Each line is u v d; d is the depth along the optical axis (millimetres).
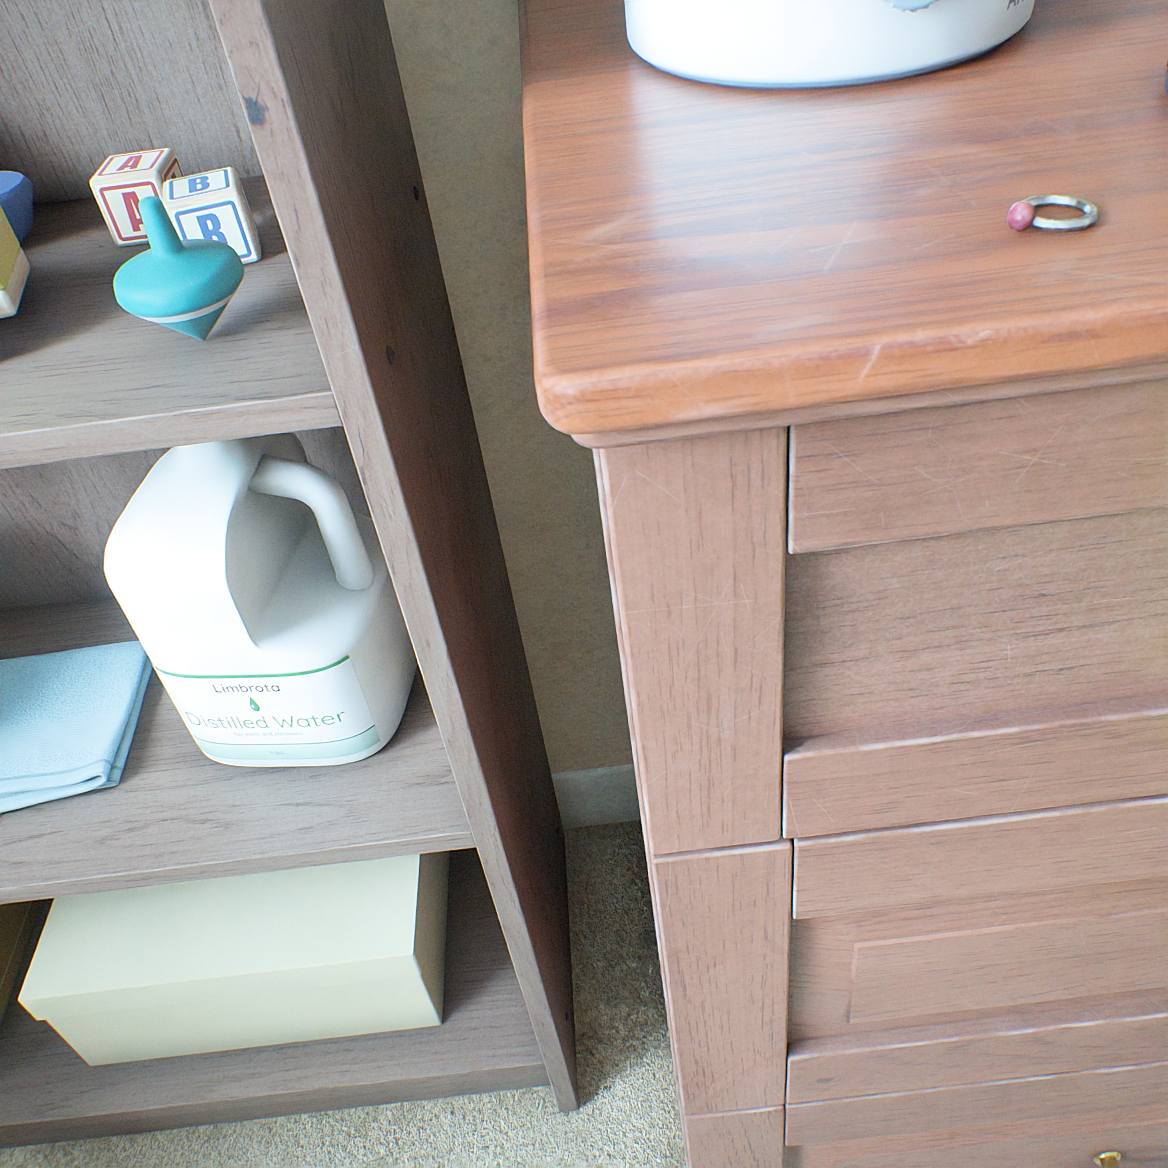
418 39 658
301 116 389
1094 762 402
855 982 506
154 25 619
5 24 614
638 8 416
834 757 389
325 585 698
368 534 743
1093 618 363
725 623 340
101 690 798
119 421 465
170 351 508
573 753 1124
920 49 379
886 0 356
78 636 867
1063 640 369
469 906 1028
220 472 626
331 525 666
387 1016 923
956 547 337
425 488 556
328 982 872
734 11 379
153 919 903
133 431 469
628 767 1141
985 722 390
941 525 319
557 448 866
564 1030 919
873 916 477
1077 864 449
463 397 764
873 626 358
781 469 301
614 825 1187
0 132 652
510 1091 980
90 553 871
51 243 629
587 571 956
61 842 710
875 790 404
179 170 616
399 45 659
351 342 441
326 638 668
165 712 791
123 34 621
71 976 870
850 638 361
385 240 529
